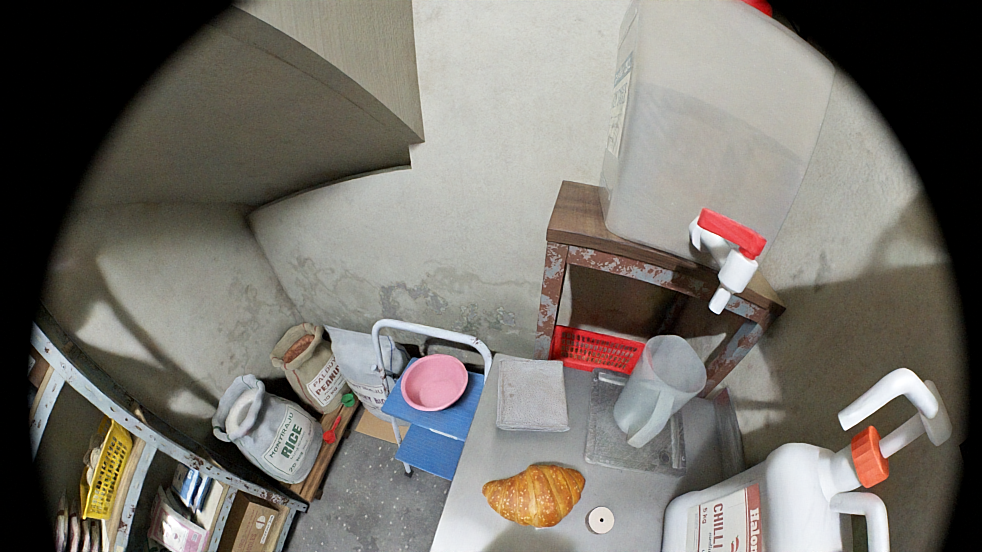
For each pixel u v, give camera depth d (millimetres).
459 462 375
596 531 302
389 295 940
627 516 325
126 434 235
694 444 380
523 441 393
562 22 160
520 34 200
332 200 607
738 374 368
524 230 623
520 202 558
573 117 350
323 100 216
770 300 245
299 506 972
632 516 324
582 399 433
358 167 559
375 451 1222
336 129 328
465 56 256
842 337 137
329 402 1204
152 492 385
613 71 234
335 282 930
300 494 1008
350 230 706
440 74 295
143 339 351
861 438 72
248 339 885
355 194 589
